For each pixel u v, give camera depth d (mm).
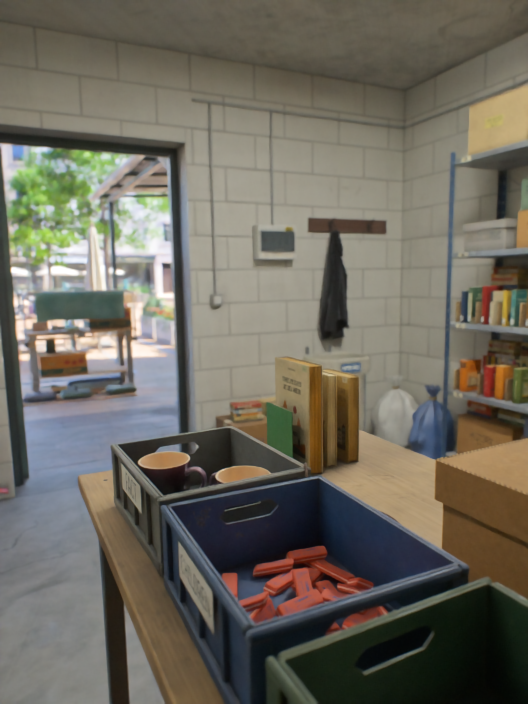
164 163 5036
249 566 773
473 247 3176
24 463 3574
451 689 522
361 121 4002
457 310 3308
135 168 6516
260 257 3710
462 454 741
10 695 1703
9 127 3084
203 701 542
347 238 4101
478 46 3395
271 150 3719
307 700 386
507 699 518
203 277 3638
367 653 526
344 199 4045
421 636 554
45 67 3076
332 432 1207
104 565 1157
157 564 775
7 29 2974
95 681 1756
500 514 635
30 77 3051
